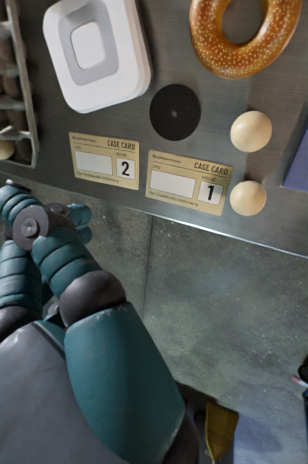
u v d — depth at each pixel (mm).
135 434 62
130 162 405
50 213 94
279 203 352
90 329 73
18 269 97
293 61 270
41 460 61
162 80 327
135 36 278
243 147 283
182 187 393
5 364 72
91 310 77
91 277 83
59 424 63
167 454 64
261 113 275
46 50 363
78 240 95
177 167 379
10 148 438
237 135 278
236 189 322
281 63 275
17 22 334
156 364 74
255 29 268
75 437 62
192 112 328
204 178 373
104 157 418
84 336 73
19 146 447
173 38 299
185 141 356
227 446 2149
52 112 412
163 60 315
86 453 60
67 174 467
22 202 99
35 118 416
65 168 462
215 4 245
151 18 297
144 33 295
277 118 302
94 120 392
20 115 425
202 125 337
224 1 246
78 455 60
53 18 299
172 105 332
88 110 336
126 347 71
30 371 70
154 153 382
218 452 2117
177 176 387
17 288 91
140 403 65
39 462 61
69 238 92
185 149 362
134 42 278
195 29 260
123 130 382
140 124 368
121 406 63
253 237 393
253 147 279
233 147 337
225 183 365
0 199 101
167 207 423
